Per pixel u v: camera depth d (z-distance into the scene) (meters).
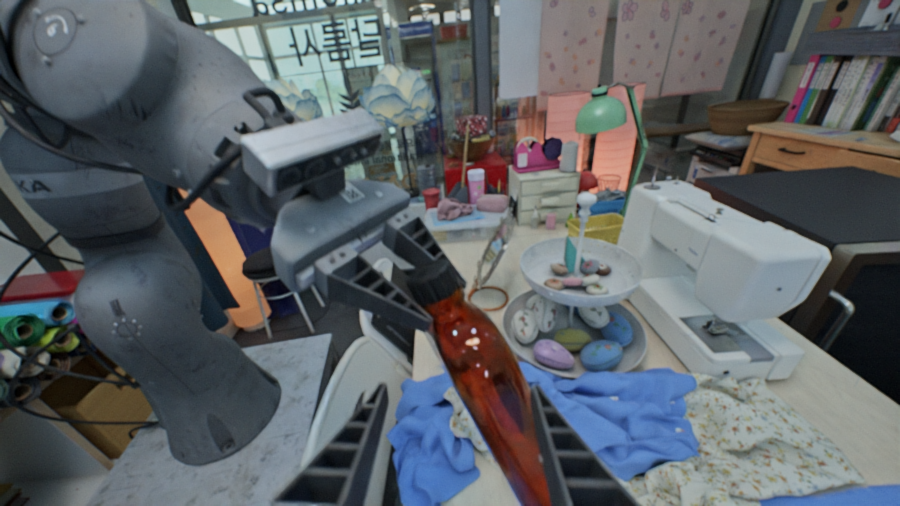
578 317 0.843
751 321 0.675
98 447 0.975
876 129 1.450
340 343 1.932
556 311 0.774
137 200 0.517
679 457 0.486
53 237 0.539
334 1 1.898
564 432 0.134
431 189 1.479
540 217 1.345
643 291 0.807
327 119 0.206
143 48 0.203
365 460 0.134
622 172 2.018
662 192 0.761
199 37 0.242
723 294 0.578
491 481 0.537
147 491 0.641
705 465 0.501
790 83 1.987
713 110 1.957
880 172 1.262
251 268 1.774
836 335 0.834
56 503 0.913
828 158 1.466
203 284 1.461
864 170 1.189
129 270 0.527
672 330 0.711
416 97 1.789
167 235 0.596
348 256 0.206
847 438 0.536
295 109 1.826
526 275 0.665
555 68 2.008
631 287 0.594
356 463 0.125
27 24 0.203
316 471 0.123
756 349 0.617
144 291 0.522
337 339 1.965
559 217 1.345
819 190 1.084
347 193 0.238
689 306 0.733
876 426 0.547
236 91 0.234
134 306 0.511
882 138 1.361
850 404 0.583
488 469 0.553
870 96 1.421
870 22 1.593
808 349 0.692
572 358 0.688
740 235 0.561
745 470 0.493
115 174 0.480
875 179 1.112
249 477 0.644
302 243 0.197
